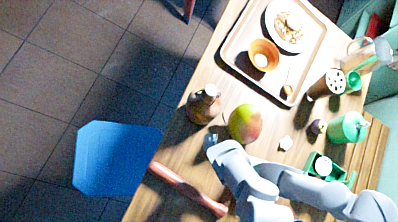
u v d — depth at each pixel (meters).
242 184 0.418
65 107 1.081
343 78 0.752
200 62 0.674
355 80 0.865
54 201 1.044
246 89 0.740
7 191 0.975
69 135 1.082
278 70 0.799
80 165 0.756
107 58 1.171
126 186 0.814
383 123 1.623
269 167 0.577
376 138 1.469
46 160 1.039
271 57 0.764
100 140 0.785
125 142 0.819
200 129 0.663
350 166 1.347
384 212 0.389
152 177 0.598
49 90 1.057
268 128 0.770
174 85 1.316
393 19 1.164
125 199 1.174
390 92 1.640
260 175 0.593
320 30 0.900
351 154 1.355
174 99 1.312
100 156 0.783
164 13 1.312
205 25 1.422
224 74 0.707
